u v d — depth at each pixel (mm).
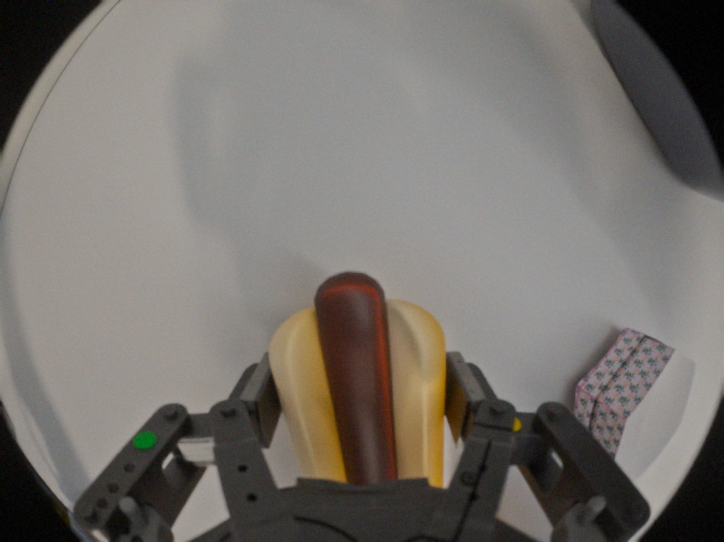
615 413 99
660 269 137
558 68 125
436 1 121
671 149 109
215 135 130
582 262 137
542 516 95
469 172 133
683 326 142
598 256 137
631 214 134
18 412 154
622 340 125
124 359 143
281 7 122
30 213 132
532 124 130
